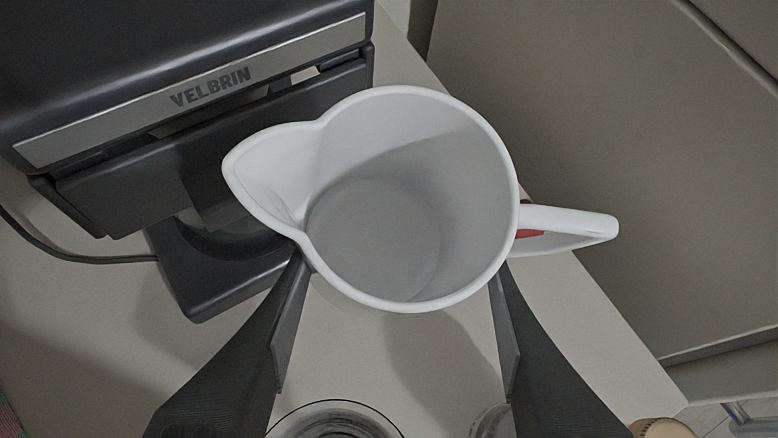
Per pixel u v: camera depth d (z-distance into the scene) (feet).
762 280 1.434
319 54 0.862
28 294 1.571
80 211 0.886
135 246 1.663
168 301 1.595
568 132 1.870
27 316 1.544
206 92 0.794
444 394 1.541
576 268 1.752
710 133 1.366
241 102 0.959
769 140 1.237
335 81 0.922
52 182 0.804
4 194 1.704
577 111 1.778
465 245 0.647
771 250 1.367
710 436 4.418
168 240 1.523
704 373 1.822
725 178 1.389
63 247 1.643
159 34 0.736
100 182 0.810
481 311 1.661
